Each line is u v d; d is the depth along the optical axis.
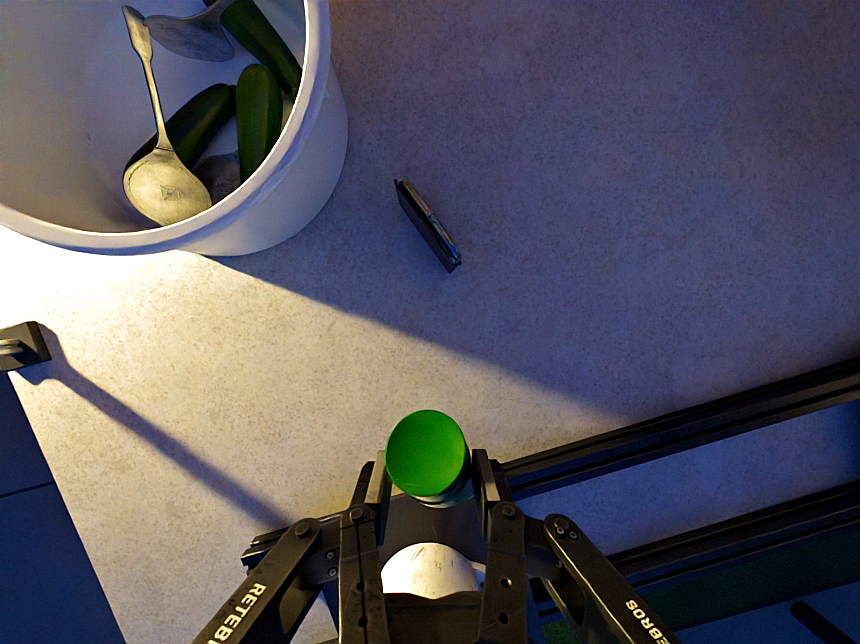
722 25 0.430
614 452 0.439
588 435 0.478
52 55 0.364
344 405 0.459
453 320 0.454
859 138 0.451
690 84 0.436
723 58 0.434
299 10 0.375
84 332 0.436
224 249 0.375
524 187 0.440
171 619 0.480
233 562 0.475
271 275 0.439
